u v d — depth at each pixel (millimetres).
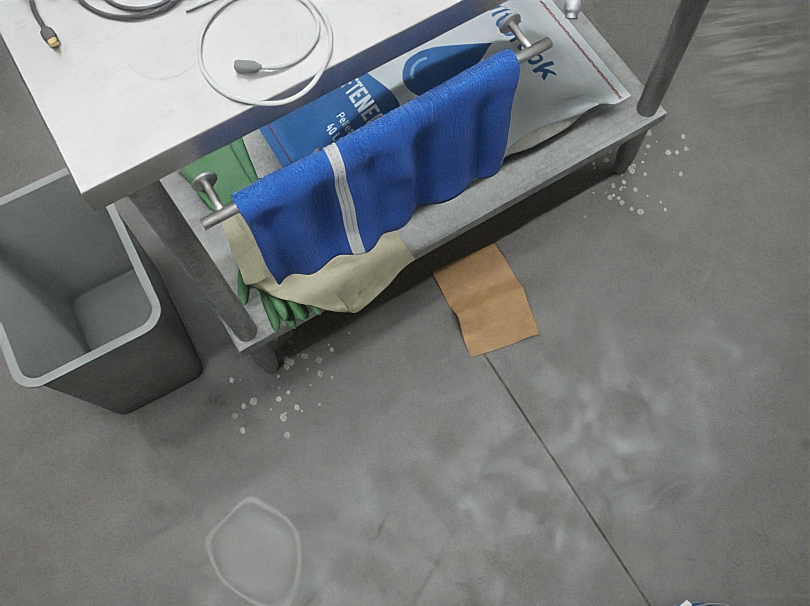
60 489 1584
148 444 1610
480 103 943
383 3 864
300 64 839
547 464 1573
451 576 1505
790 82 1864
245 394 1641
